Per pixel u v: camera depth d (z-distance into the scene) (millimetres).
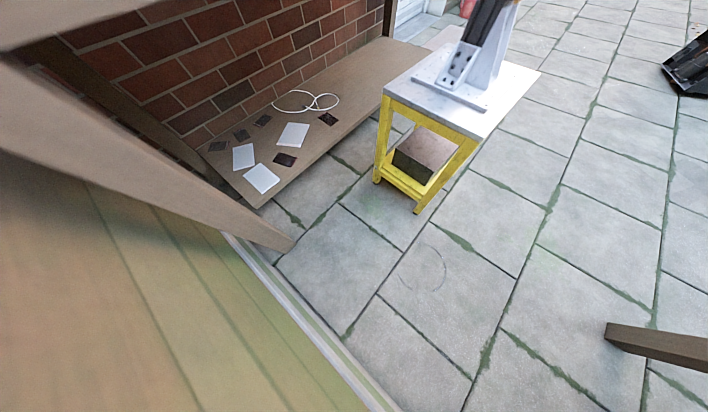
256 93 877
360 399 413
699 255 688
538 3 1817
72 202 263
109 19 483
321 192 873
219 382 211
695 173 853
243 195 658
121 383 151
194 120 754
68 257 199
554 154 932
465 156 421
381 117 528
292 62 921
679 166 874
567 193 827
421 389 542
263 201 658
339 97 908
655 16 1604
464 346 585
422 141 663
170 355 196
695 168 866
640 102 1093
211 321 275
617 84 1180
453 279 677
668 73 1216
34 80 155
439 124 413
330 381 381
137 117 550
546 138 984
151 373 171
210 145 782
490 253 716
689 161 886
